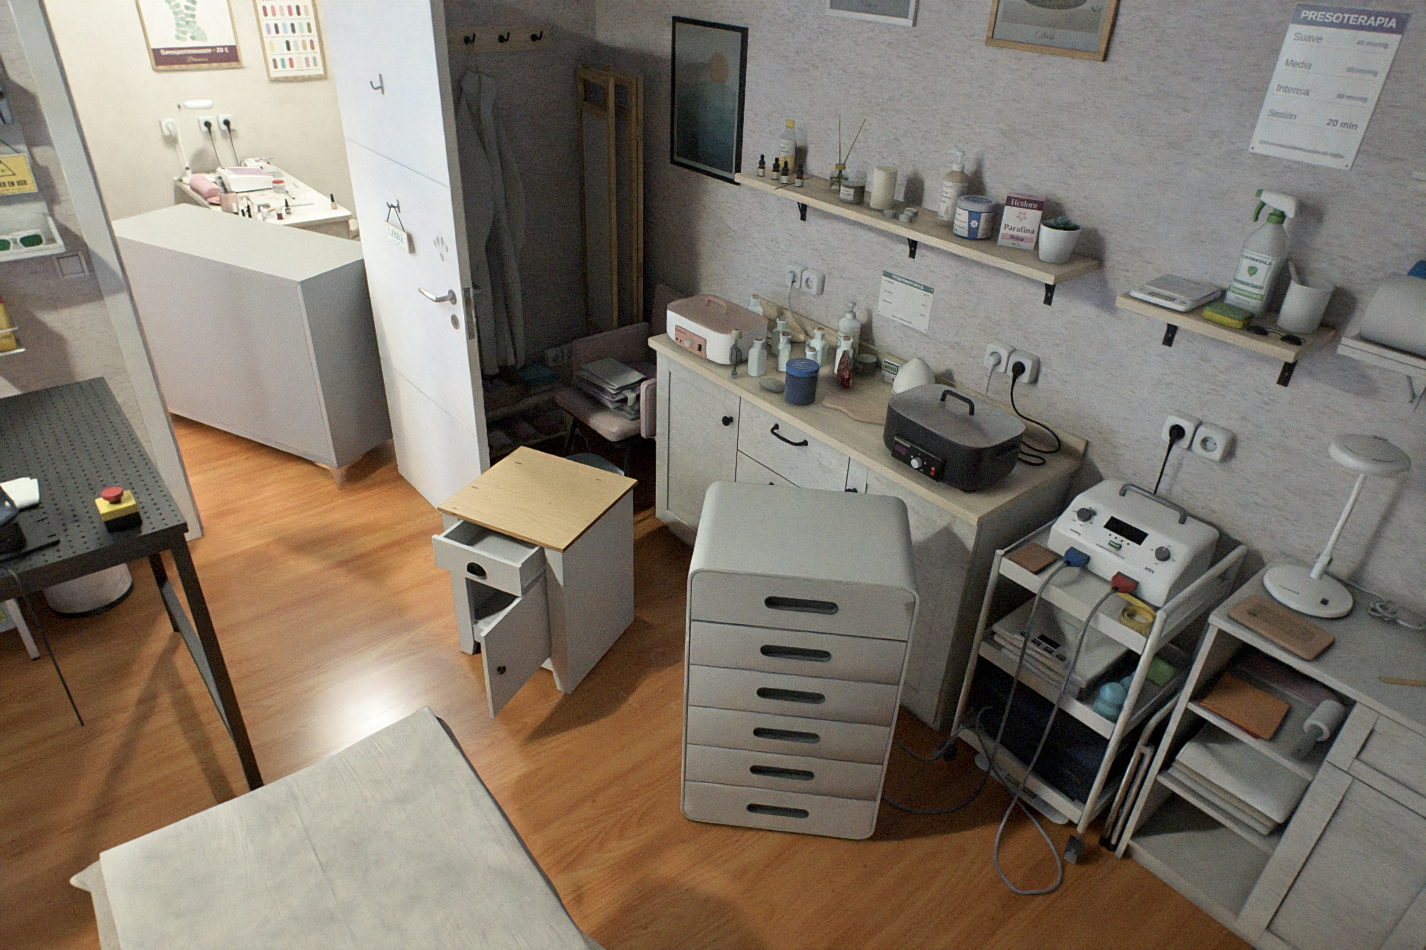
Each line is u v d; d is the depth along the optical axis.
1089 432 2.553
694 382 3.127
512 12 3.453
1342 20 1.832
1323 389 2.067
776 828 2.471
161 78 4.897
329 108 5.496
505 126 3.625
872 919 2.278
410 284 3.194
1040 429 2.653
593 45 3.723
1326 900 2.026
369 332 3.720
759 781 2.382
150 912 1.443
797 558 2.084
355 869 1.526
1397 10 1.764
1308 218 1.986
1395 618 2.019
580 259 4.120
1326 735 2.042
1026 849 2.471
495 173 3.581
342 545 3.510
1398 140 1.824
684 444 3.307
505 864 1.538
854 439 2.634
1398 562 2.058
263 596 3.235
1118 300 2.143
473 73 3.391
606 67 3.658
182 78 4.957
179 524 2.032
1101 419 2.513
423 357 3.315
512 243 3.727
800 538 2.152
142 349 3.109
